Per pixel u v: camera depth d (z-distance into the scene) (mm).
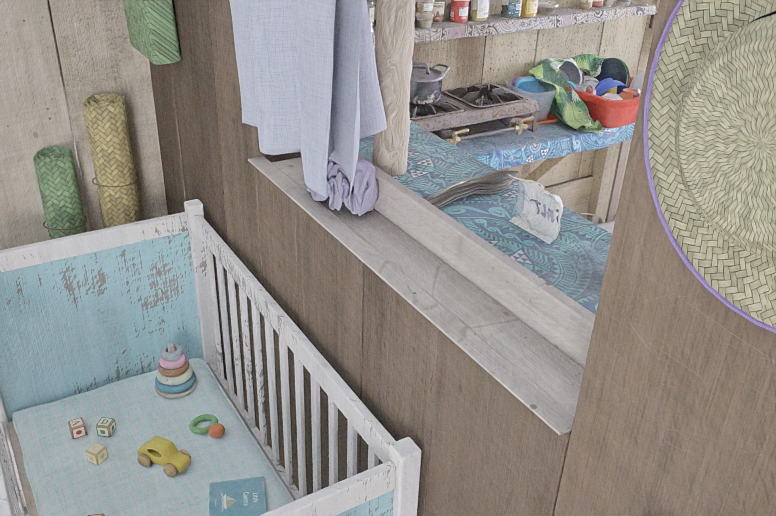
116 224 2270
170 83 2096
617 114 2829
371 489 1234
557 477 969
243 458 1851
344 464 1621
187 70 1939
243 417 2066
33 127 2153
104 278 1988
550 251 1243
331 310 1483
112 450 1859
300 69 1112
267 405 2020
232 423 1961
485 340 1089
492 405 1061
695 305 715
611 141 2898
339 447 1623
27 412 1969
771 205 523
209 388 2079
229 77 1676
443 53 2797
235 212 1866
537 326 1114
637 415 817
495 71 2969
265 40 1196
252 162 1633
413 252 1313
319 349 1589
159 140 2354
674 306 737
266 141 1271
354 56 1140
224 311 2012
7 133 2123
